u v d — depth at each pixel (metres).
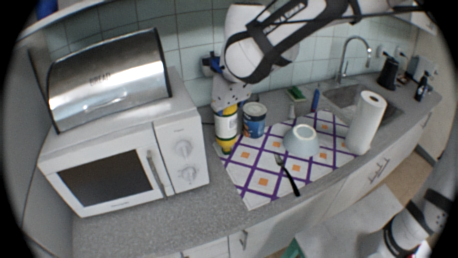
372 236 0.425
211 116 0.937
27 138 0.435
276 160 0.720
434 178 0.212
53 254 0.381
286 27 0.275
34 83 0.511
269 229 0.778
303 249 0.470
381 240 0.366
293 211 0.762
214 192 0.628
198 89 0.941
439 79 1.380
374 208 0.535
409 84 1.346
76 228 0.480
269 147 0.777
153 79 0.498
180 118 0.469
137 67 0.476
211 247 0.665
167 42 0.753
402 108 1.013
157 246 0.480
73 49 0.584
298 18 0.258
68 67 0.418
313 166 0.696
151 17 0.664
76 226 0.486
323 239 0.484
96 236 0.475
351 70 1.308
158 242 0.490
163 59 0.495
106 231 0.494
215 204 0.594
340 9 0.221
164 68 0.499
